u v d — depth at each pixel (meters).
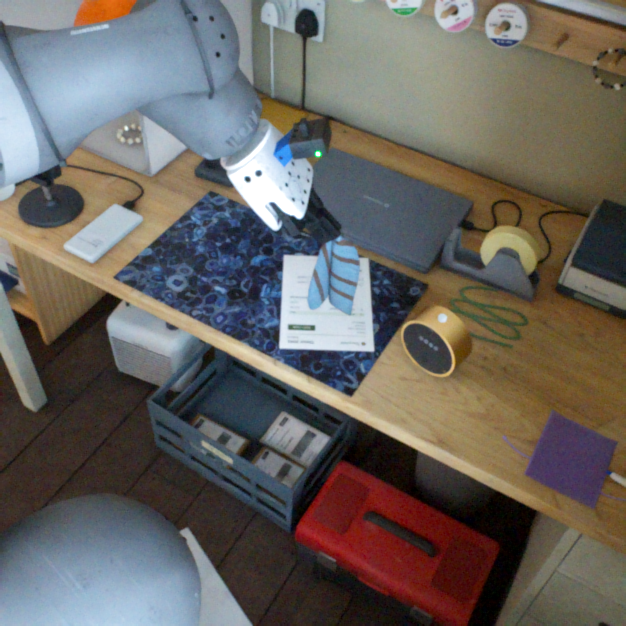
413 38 1.369
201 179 1.408
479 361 1.142
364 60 1.454
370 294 1.221
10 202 1.334
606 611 1.123
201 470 1.797
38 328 2.106
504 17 1.211
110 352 2.061
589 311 1.226
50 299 1.988
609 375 1.136
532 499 0.993
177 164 1.435
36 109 0.631
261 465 1.781
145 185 1.387
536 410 1.085
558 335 1.187
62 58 0.643
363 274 1.252
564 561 1.095
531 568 1.289
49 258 1.265
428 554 1.515
